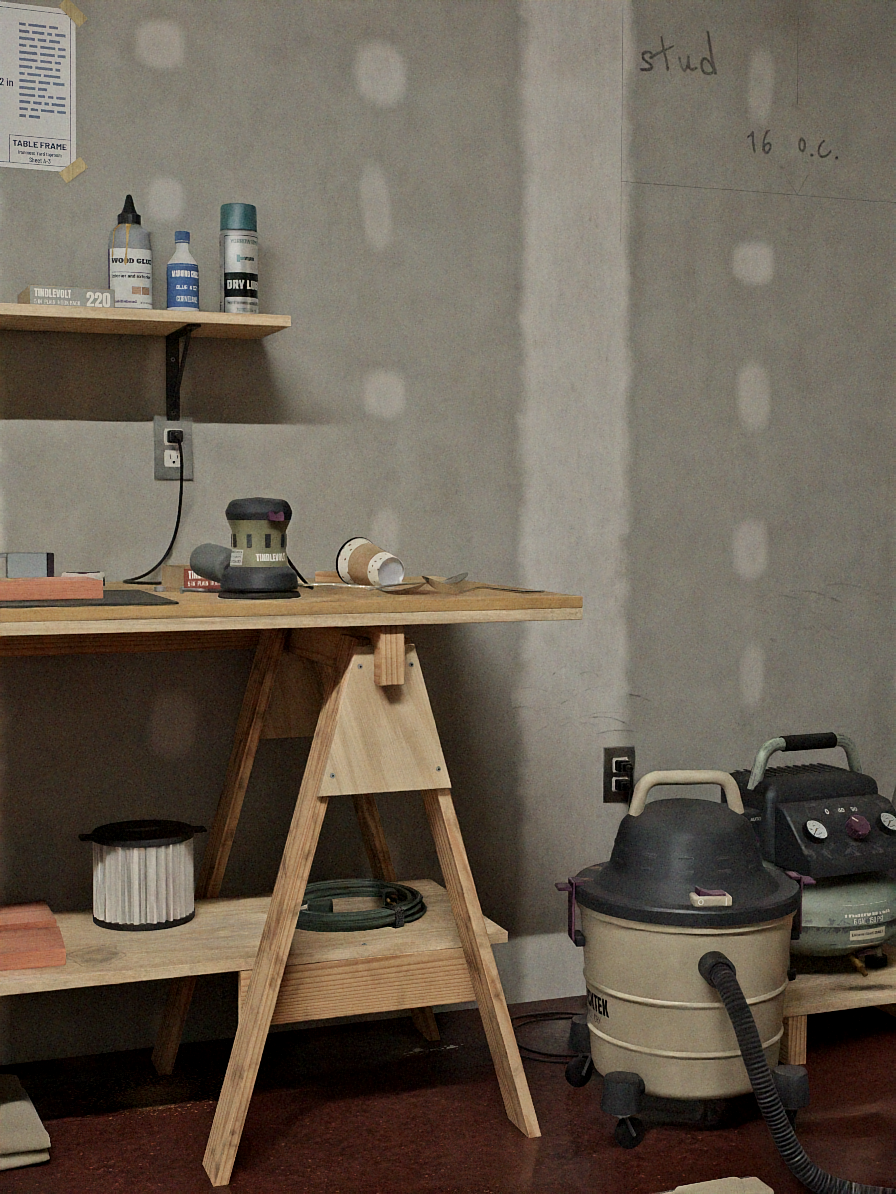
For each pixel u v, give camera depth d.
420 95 2.940
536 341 3.051
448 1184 2.291
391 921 2.544
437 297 2.975
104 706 2.800
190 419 2.818
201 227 2.811
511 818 3.091
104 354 2.764
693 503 3.193
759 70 3.188
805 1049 2.782
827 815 2.920
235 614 2.182
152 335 2.791
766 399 3.239
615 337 3.110
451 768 3.040
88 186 2.738
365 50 2.898
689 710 3.217
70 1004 2.809
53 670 2.765
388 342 2.946
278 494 2.889
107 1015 2.834
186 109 2.789
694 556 3.201
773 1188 2.279
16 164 2.693
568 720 3.122
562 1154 2.397
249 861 2.910
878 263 3.315
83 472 2.763
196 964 2.346
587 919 2.494
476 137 2.983
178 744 2.850
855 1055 2.826
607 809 3.165
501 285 3.019
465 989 2.501
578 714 3.129
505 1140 2.449
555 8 3.025
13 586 2.188
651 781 2.511
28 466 2.730
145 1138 2.455
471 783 3.057
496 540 3.046
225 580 2.275
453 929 2.533
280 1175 2.321
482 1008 2.487
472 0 2.965
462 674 3.037
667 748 3.205
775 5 3.193
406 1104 2.595
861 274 3.301
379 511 2.959
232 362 2.844
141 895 2.524
